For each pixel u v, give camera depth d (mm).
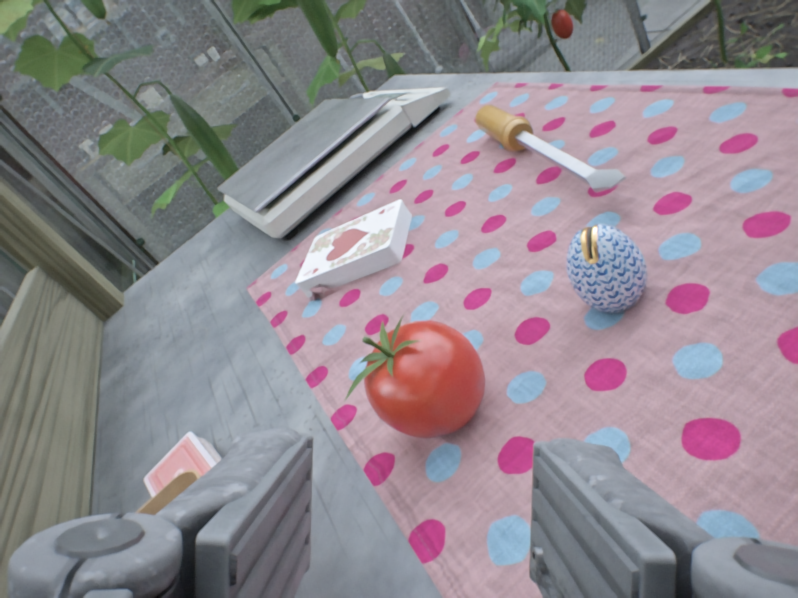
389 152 599
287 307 462
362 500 272
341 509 275
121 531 55
